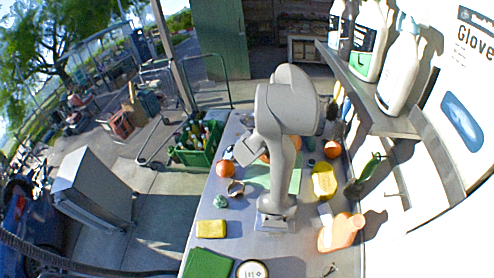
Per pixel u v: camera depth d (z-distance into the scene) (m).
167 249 1.200
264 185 0.638
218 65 2.952
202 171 1.482
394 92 0.206
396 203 0.274
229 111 1.980
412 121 0.172
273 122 0.181
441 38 0.109
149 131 2.408
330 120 0.759
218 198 0.578
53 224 0.875
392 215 0.279
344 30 0.363
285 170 0.275
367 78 0.317
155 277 1.000
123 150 2.180
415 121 0.164
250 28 4.468
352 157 0.582
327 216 0.478
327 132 0.791
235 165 0.721
